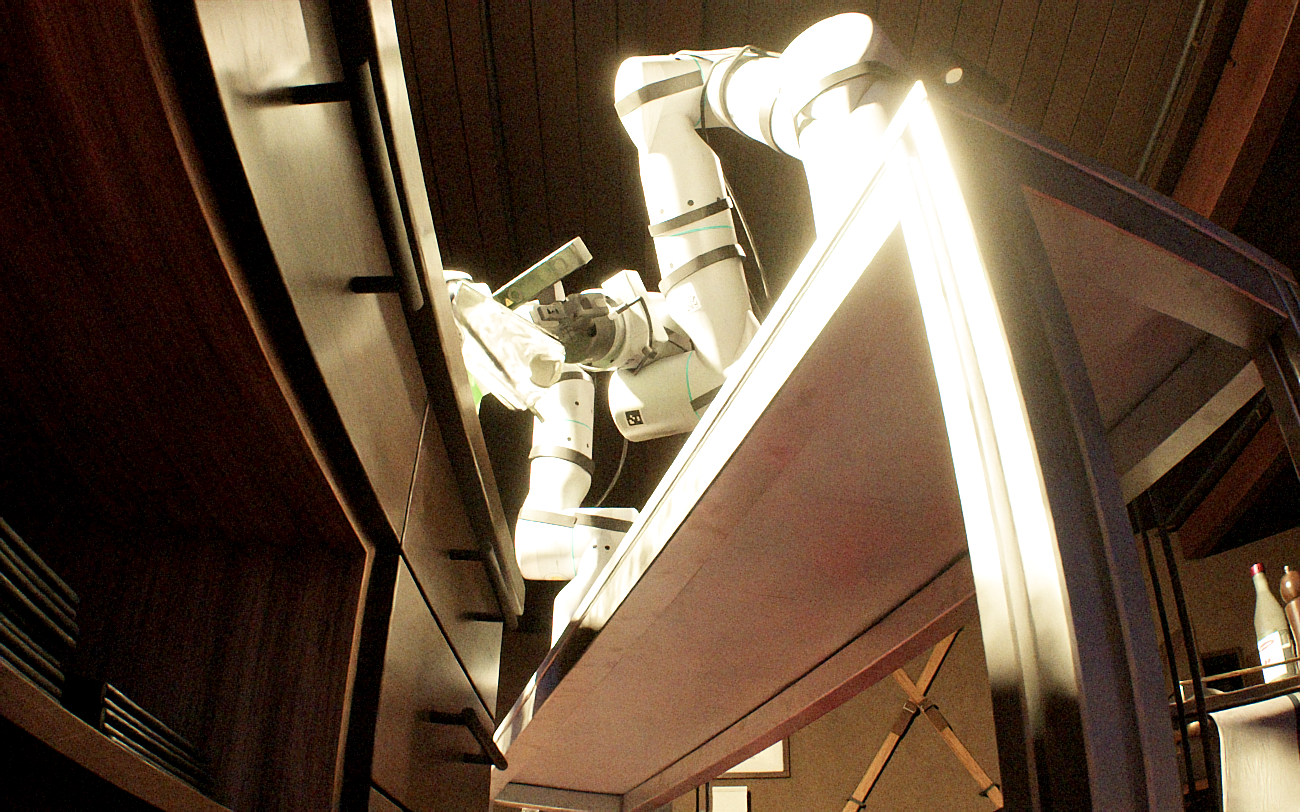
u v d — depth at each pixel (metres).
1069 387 0.283
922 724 4.691
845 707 4.762
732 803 4.335
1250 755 0.970
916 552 0.701
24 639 0.265
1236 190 2.821
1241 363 0.455
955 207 0.330
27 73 0.256
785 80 0.776
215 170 0.321
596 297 0.973
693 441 0.588
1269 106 2.494
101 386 0.417
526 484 4.937
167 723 0.469
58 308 0.366
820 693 0.878
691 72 1.103
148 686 0.483
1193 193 3.038
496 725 6.178
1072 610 0.226
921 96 0.372
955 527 0.670
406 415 0.586
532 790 1.381
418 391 0.616
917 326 0.488
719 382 1.106
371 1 0.400
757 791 4.459
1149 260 0.389
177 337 0.386
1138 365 0.513
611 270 3.642
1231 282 0.402
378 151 0.396
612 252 3.562
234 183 0.328
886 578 0.738
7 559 0.255
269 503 0.510
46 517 0.549
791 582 0.740
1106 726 0.206
